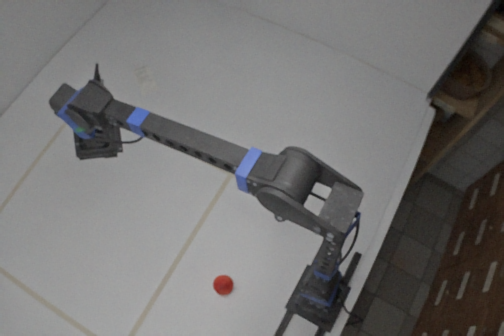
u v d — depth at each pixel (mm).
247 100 1209
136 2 1363
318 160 502
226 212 1087
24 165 1140
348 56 1272
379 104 1207
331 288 803
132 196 1104
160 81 1235
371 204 1094
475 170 1873
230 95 1215
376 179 1120
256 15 1330
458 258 1650
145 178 1122
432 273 1923
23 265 1038
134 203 1097
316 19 1211
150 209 1091
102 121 627
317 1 1144
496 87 1195
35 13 1100
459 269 1584
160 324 989
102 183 1117
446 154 1905
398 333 1828
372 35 1149
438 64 1102
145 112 591
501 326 1077
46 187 1115
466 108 1331
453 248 1760
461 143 1778
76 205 1096
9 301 1006
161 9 1348
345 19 1150
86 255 1048
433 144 1689
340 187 514
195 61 1262
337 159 1141
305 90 1222
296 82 1233
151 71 1250
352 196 506
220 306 1004
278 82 1232
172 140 565
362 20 1119
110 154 822
